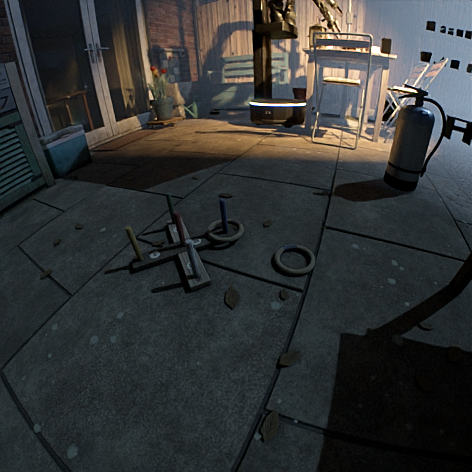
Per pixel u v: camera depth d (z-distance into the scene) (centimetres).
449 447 21.5
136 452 27.2
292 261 63.6
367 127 222.2
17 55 108.9
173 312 51.9
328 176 109.5
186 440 29.6
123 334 46.8
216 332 47.4
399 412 29.3
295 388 36.6
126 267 64.8
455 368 32.5
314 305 51.5
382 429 27.7
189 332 47.5
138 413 33.0
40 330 45.7
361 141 168.5
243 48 283.6
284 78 282.6
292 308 51.2
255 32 155.5
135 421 31.7
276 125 197.5
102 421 30.8
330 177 108.5
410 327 42.9
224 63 309.7
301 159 130.5
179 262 65.8
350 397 33.7
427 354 36.8
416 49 188.6
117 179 124.4
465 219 74.9
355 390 34.5
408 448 23.9
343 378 36.9
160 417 32.7
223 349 44.1
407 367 35.8
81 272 63.4
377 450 25.1
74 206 101.5
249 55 280.8
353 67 209.7
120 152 177.4
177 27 249.2
